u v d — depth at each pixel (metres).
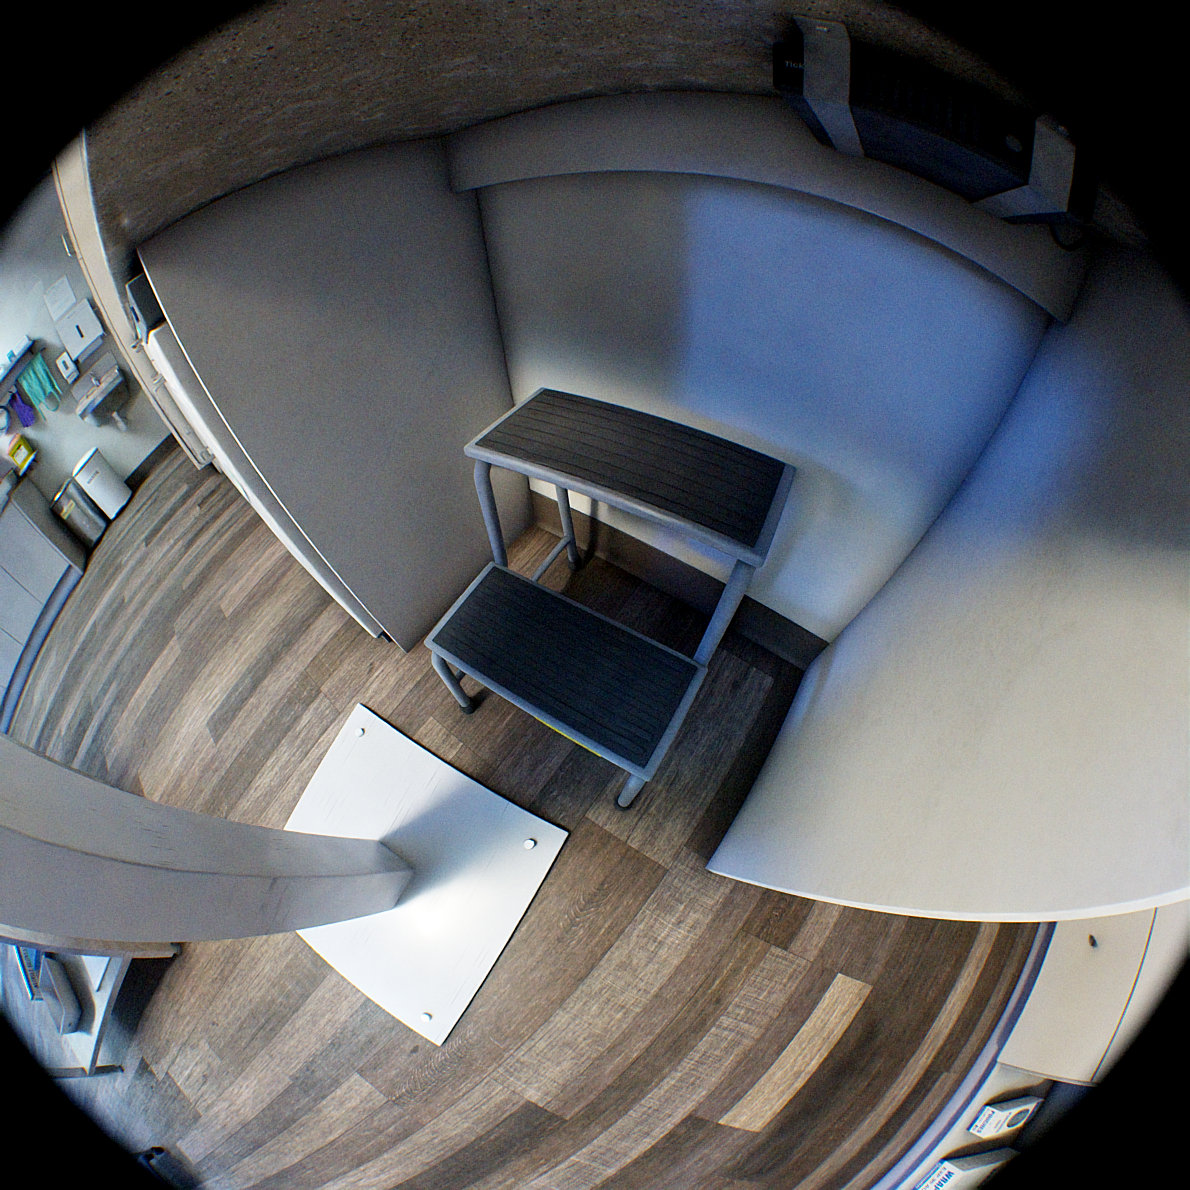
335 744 0.724
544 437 0.456
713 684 0.765
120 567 1.192
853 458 0.406
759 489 0.391
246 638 0.890
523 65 0.084
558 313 0.497
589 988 0.492
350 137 0.144
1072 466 0.111
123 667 0.869
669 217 0.297
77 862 0.078
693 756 0.697
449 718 0.761
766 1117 0.279
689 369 0.463
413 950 0.518
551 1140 0.296
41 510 0.874
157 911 0.139
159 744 0.723
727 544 0.362
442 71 0.073
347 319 0.364
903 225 0.147
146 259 0.107
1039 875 0.064
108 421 1.250
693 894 0.569
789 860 0.334
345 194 0.234
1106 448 0.072
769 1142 0.231
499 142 0.242
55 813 0.079
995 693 0.162
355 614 0.704
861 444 0.385
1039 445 0.154
